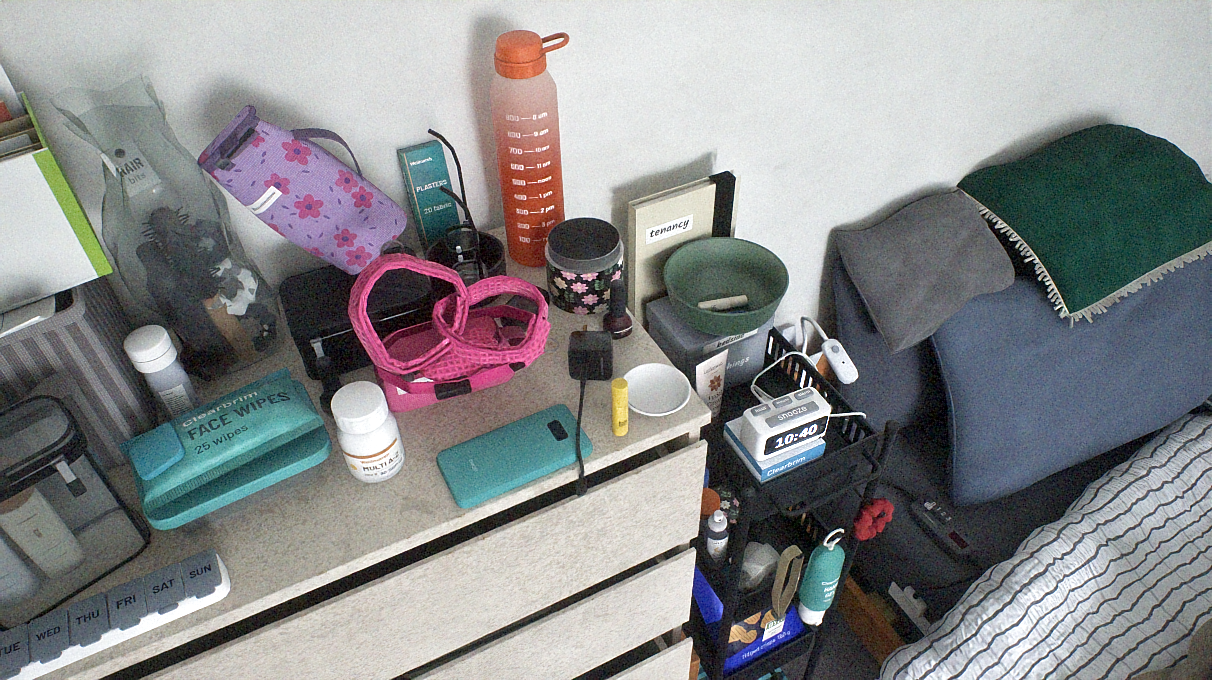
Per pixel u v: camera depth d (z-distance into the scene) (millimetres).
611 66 1045
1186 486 1440
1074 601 1309
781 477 1034
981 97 1423
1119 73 1572
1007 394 1410
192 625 689
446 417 850
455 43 932
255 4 812
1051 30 1399
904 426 1615
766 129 1235
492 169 1058
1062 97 1533
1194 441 1501
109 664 669
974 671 1288
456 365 802
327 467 806
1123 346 1458
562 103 1045
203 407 779
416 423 845
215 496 723
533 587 899
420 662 888
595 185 1151
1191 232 1452
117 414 765
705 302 1159
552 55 997
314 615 753
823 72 1217
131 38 780
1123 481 1429
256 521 763
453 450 798
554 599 936
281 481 795
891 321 1401
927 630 1387
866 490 1174
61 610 675
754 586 1238
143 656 682
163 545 745
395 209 875
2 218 647
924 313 1392
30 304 696
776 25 1125
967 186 1524
